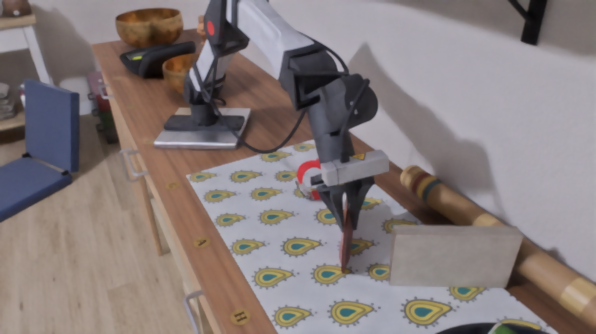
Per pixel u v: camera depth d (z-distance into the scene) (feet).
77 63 10.009
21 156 8.934
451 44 2.539
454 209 2.510
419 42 2.765
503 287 2.249
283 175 3.205
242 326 2.117
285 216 2.805
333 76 2.277
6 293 5.849
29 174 7.999
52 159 8.173
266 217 2.803
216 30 2.718
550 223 2.266
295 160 3.375
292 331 2.078
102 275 6.066
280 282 2.338
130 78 5.008
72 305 5.639
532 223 2.365
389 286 2.289
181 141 3.593
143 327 5.317
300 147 3.541
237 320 2.143
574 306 1.959
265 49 2.445
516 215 2.445
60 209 7.377
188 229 2.738
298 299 2.237
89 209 7.350
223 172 3.266
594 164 1.984
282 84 2.345
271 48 2.378
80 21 9.662
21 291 5.869
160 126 3.955
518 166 2.349
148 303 5.625
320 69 2.228
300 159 3.385
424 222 2.718
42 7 9.231
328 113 2.121
